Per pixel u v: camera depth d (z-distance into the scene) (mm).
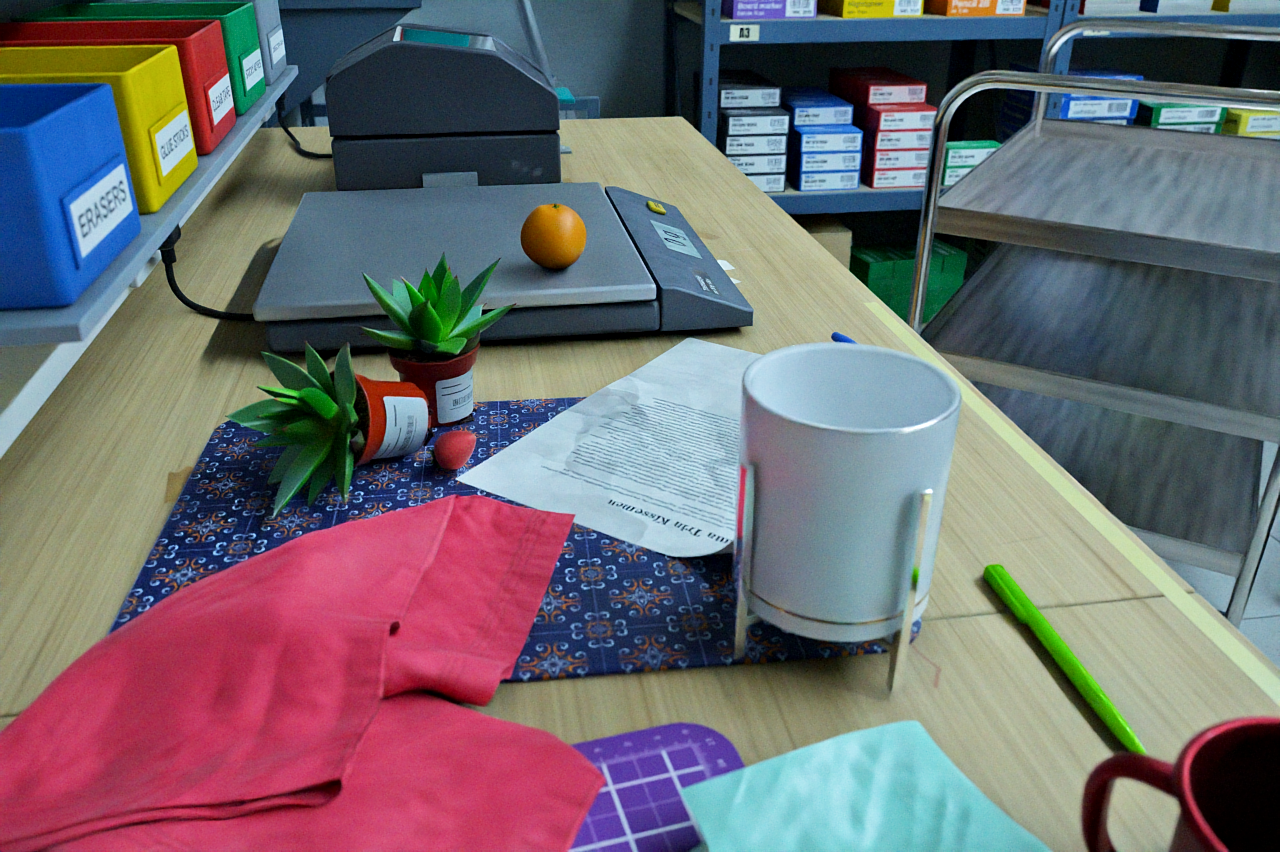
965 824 377
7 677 472
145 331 845
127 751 416
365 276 665
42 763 406
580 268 836
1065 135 2319
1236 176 2016
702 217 1151
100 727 424
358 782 397
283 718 425
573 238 809
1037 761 429
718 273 902
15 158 398
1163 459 1995
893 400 484
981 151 2670
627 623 504
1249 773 343
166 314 880
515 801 390
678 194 1240
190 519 586
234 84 785
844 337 804
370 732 426
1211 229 1693
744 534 449
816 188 2642
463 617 504
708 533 574
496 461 647
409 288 652
